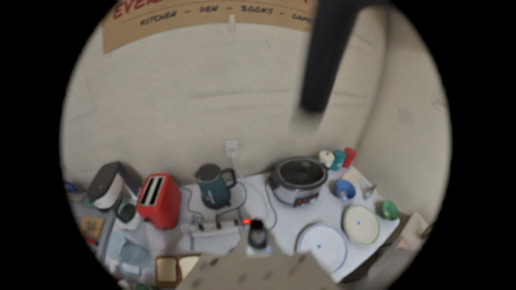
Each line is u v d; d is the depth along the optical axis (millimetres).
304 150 934
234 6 356
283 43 497
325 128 868
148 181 527
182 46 402
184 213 594
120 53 304
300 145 892
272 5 378
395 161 723
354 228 485
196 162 745
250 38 457
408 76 488
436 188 328
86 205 397
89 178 530
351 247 417
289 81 614
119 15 199
